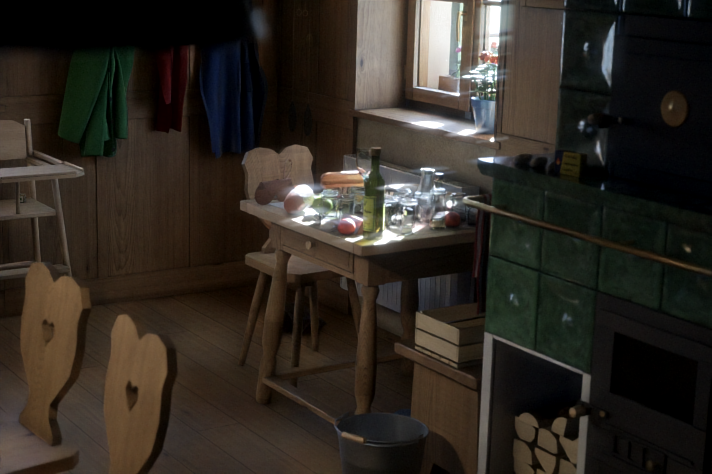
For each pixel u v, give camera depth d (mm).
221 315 6023
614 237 3303
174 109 6104
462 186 5151
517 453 3850
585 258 3405
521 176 3523
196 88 6186
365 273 4273
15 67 5699
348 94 5908
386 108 5950
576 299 3442
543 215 3516
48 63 5776
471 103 5259
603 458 3377
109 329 5763
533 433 3788
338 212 4606
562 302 3497
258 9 6288
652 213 3146
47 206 5548
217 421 4712
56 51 819
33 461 3143
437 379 4075
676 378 3528
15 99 5720
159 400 2724
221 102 6202
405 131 5594
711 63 3110
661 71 3245
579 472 3489
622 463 3310
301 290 5033
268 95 6404
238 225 6464
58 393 3224
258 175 5222
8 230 5827
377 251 4160
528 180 3506
